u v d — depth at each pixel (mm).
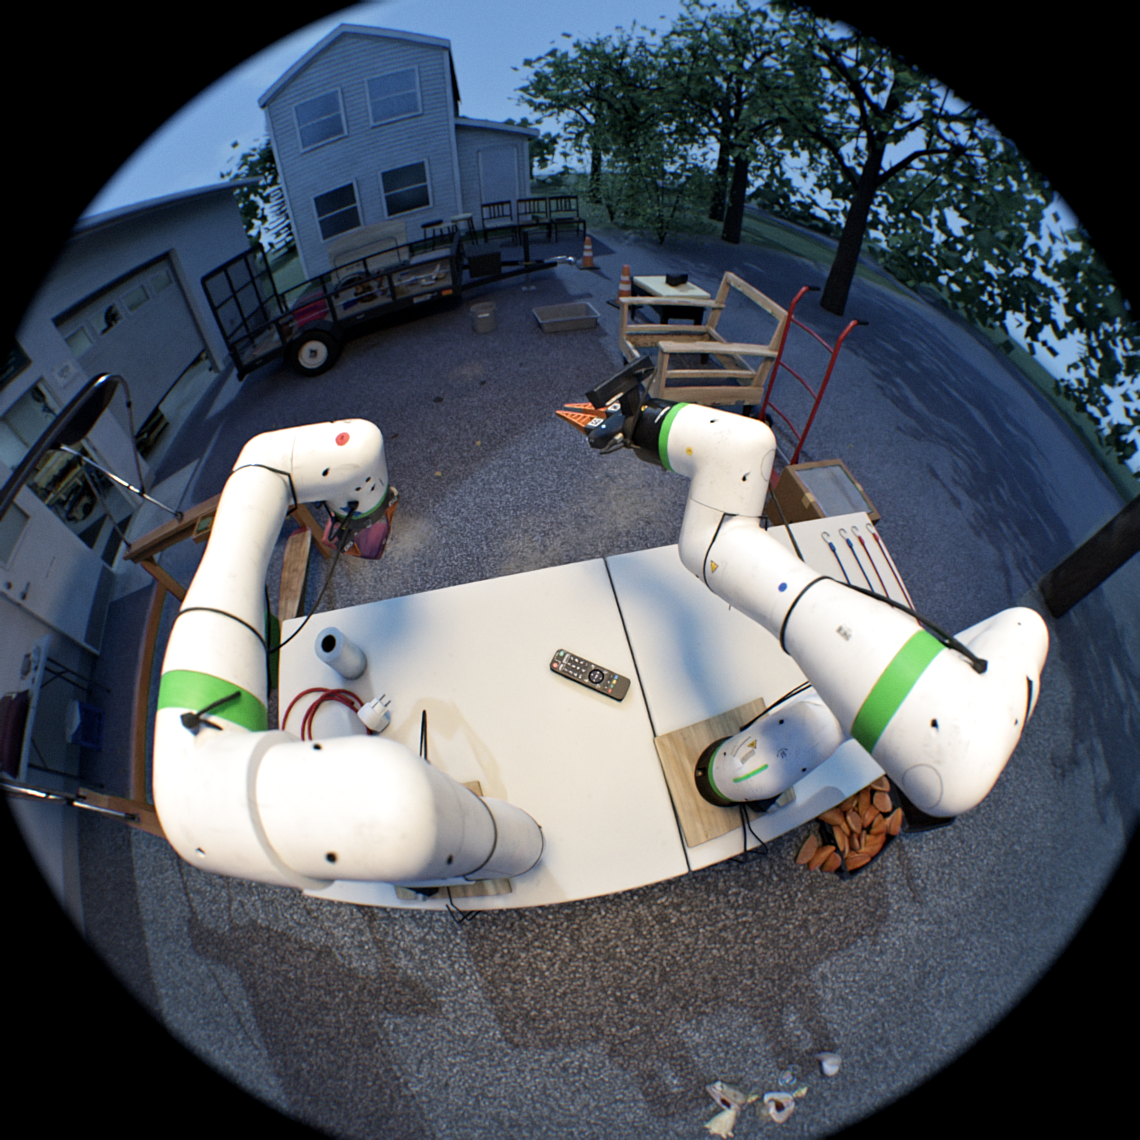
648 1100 512
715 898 1141
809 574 400
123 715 1285
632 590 984
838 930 944
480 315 2909
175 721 173
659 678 877
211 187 1531
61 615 1065
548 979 959
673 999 876
